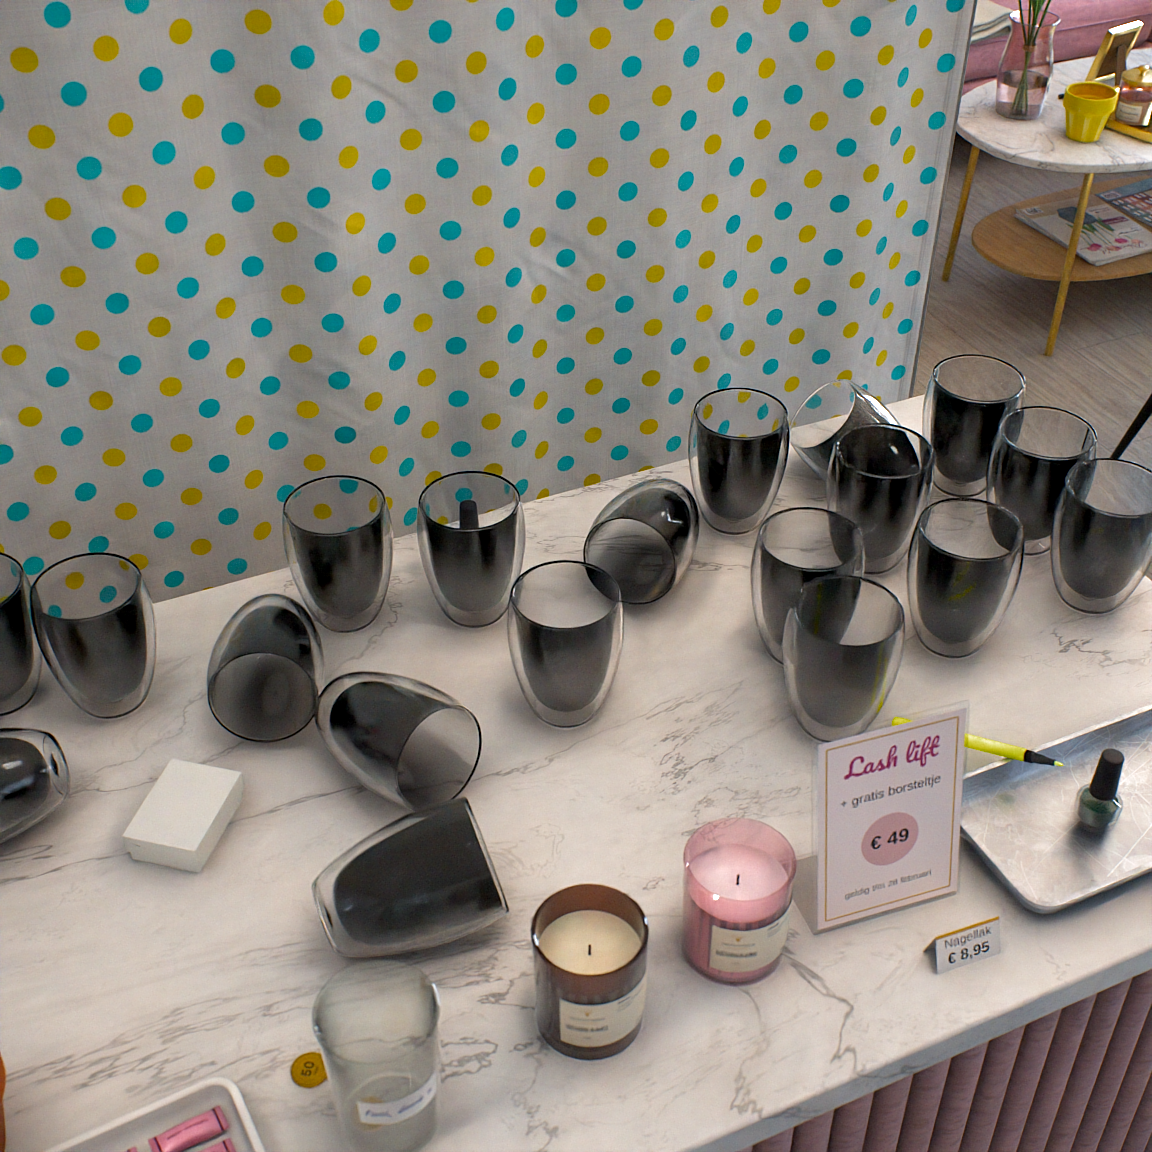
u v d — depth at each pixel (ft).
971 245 12.406
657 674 4.076
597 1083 3.121
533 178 4.657
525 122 4.528
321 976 3.329
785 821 3.669
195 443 4.628
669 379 5.295
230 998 3.286
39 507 4.538
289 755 3.850
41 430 4.404
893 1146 3.582
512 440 5.138
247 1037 3.210
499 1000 3.278
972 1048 3.463
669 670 4.088
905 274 5.578
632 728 3.918
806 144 5.019
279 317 4.549
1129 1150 4.270
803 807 3.704
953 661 4.109
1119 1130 4.131
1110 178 13.379
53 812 3.705
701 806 3.708
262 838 3.637
